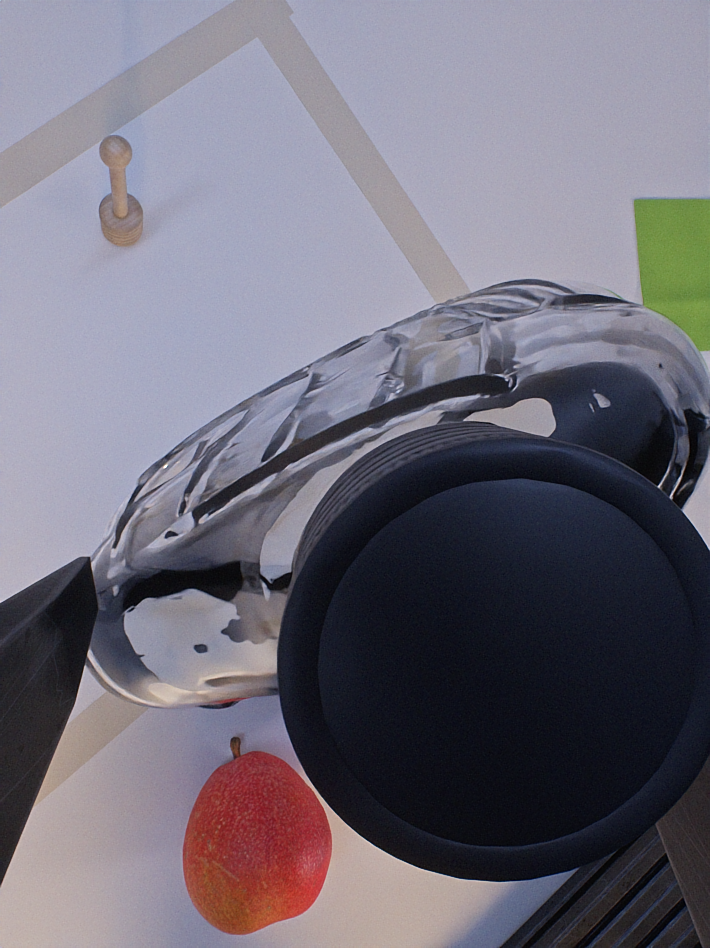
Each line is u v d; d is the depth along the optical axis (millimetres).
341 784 52
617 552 50
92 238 404
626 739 52
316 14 432
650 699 52
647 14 487
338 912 445
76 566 119
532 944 464
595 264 480
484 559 50
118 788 412
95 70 403
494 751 52
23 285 396
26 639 102
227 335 423
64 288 401
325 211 436
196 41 415
